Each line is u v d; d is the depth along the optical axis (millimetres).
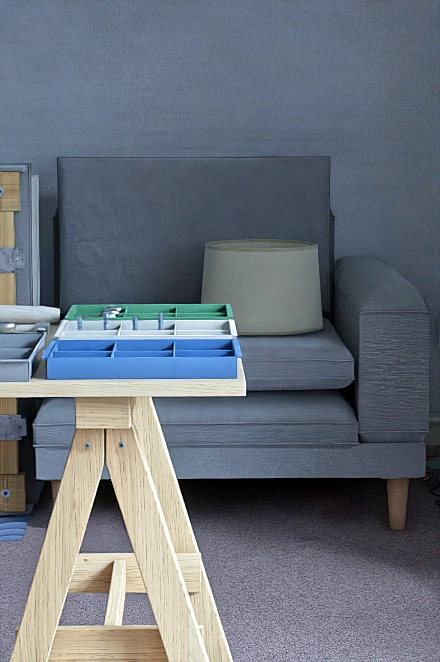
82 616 3129
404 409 3683
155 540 2107
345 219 4491
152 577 2114
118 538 3698
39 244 4484
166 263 4145
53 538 2104
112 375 2033
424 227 4498
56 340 2178
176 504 2531
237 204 4128
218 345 2190
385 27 4422
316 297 3850
